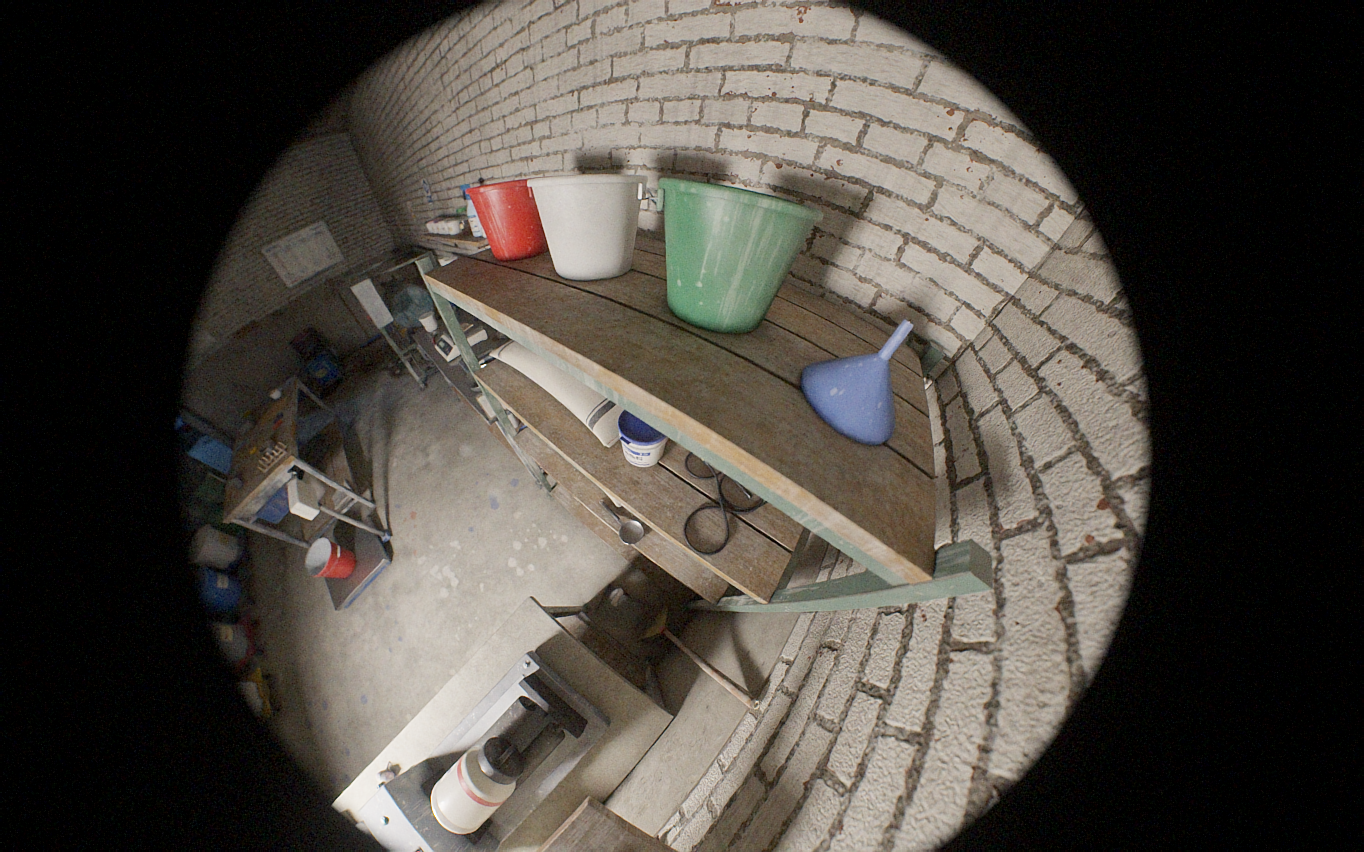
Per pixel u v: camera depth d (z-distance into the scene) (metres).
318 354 2.094
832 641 0.352
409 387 2.387
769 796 0.191
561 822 0.368
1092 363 0.110
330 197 1.405
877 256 0.402
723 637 0.813
